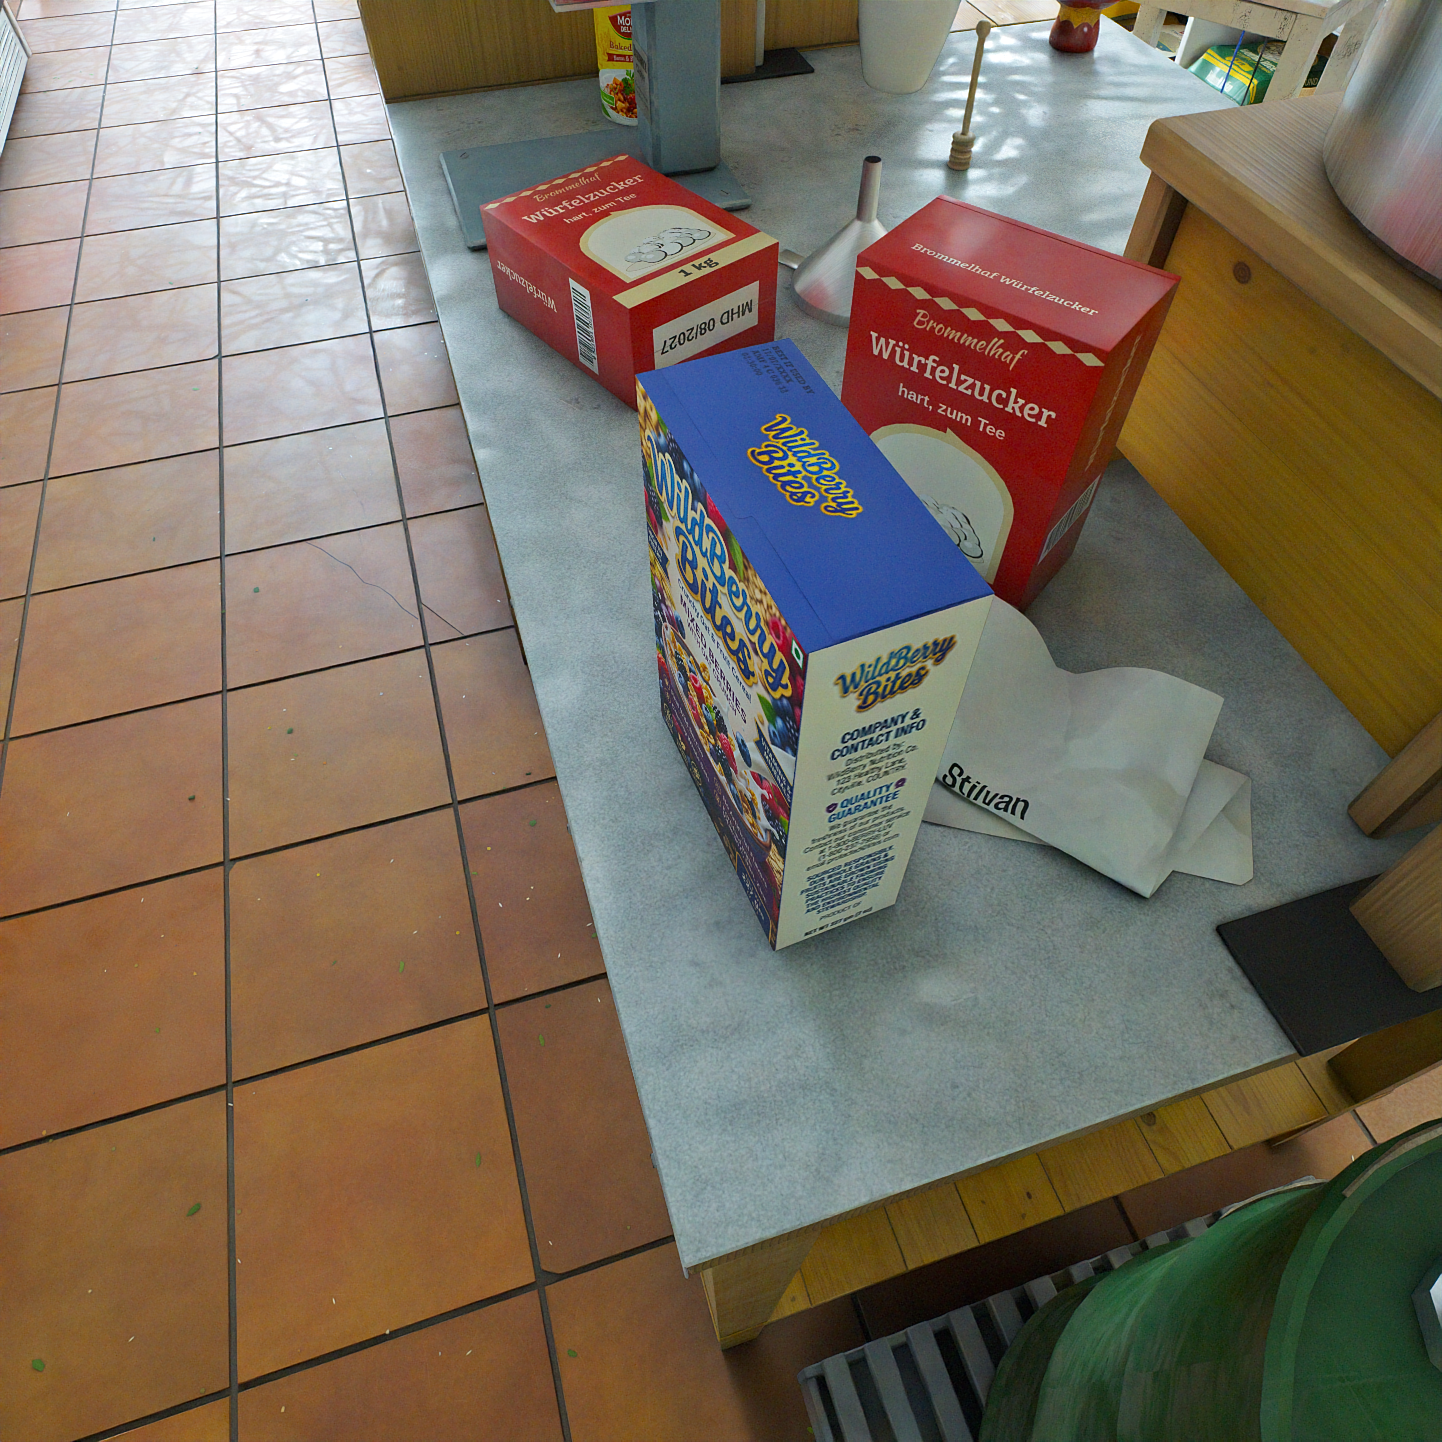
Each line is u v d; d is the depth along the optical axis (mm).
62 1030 1274
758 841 387
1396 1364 462
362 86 3060
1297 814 467
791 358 348
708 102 799
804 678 274
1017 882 446
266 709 1590
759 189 843
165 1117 1209
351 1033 1271
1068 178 854
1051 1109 386
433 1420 1026
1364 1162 503
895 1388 939
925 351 459
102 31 3336
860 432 323
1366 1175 496
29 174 2709
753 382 339
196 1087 1231
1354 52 1641
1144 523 589
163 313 2289
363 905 1380
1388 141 376
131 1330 1075
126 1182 1165
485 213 671
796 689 283
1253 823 464
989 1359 953
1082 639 534
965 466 487
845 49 1028
